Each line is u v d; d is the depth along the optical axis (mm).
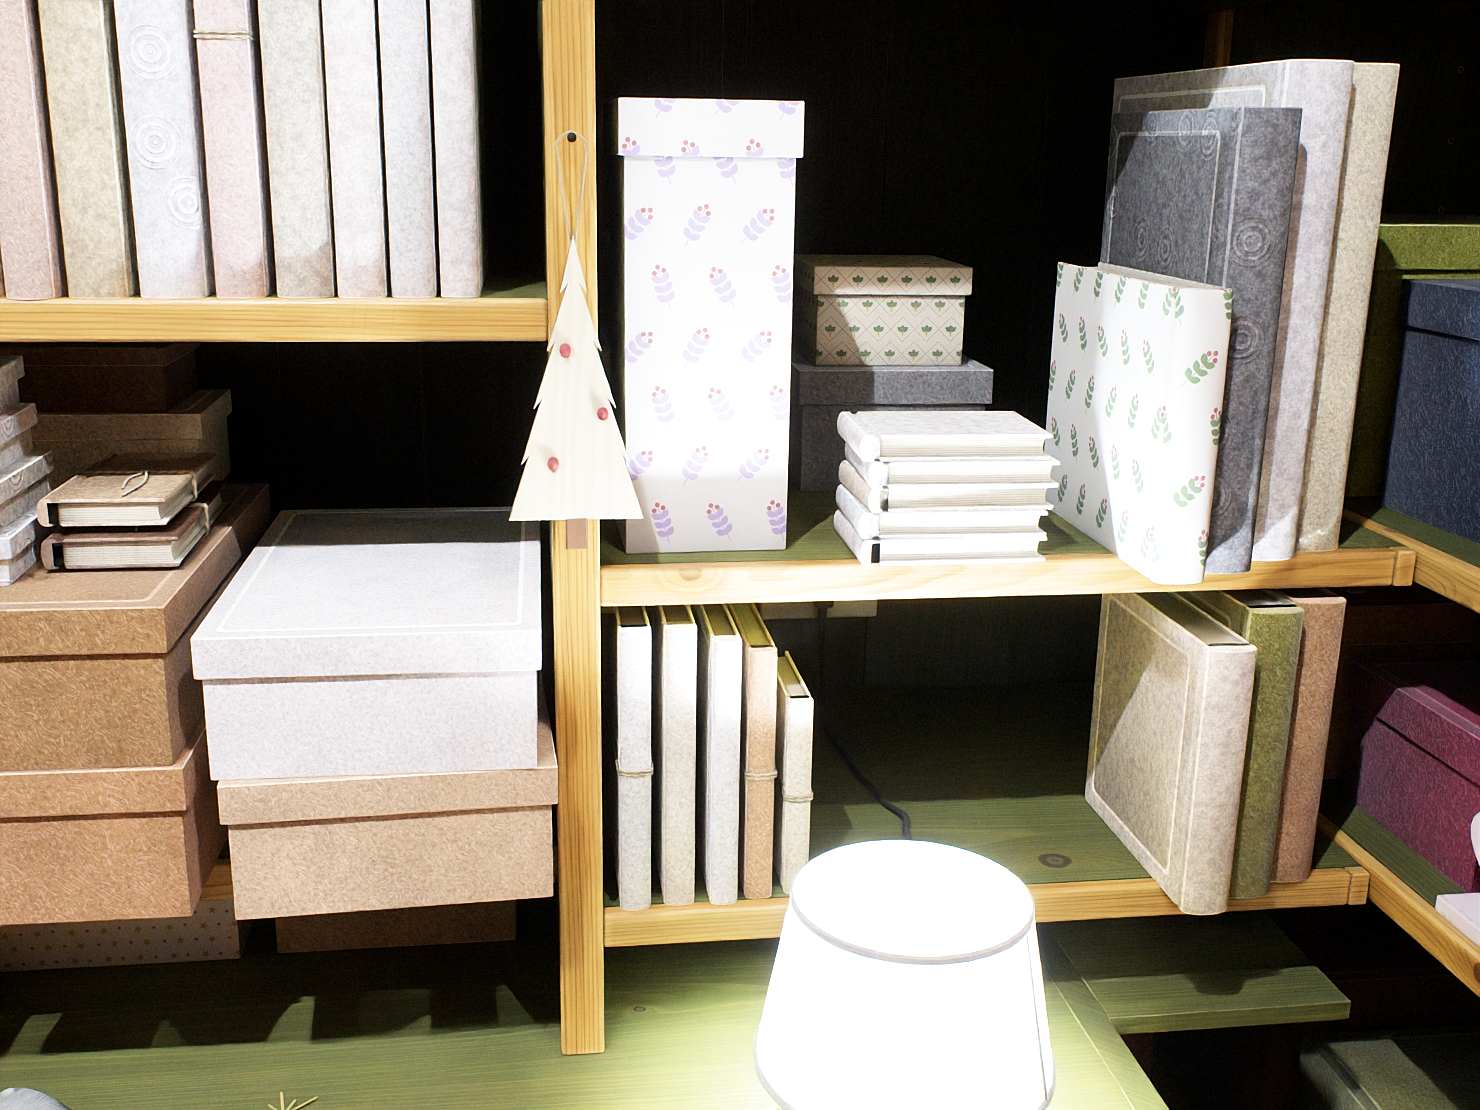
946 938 1015
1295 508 1021
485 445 1375
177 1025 1100
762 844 1063
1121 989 1167
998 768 1308
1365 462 1216
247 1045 1077
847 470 1049
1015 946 871
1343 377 1018
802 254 1313
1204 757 1030
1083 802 1242
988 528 1005
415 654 913
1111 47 1356
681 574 987
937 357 1215
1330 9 1340
